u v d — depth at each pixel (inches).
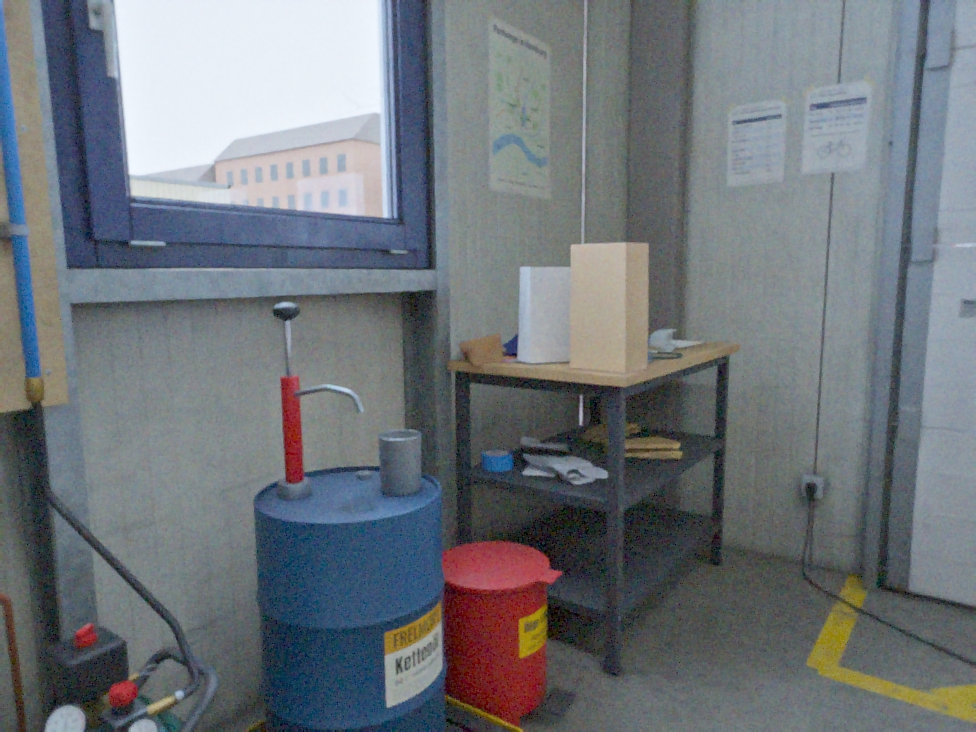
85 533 46.83
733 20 103.44
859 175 96.25
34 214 46.85
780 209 102.63
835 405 101.40
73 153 50.43
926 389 91.83
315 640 50.85
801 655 81.20
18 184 44.08
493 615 65.31
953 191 87.71
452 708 66.50
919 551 94.54
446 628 67.98
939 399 91.12
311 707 51.68
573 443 101.26
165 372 61.97
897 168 89.55
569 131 115.60
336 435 78.81
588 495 77.57
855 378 99.46
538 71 106.67
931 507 93.10
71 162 50.37
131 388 59.59
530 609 66.70
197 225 57.79
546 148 110.10
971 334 88.32
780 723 69.10
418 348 88.55
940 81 87.15
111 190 52.08
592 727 68.59
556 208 114.07
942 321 89.93
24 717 42.12
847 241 98.03
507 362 82.37
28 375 45.47
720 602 94.17
